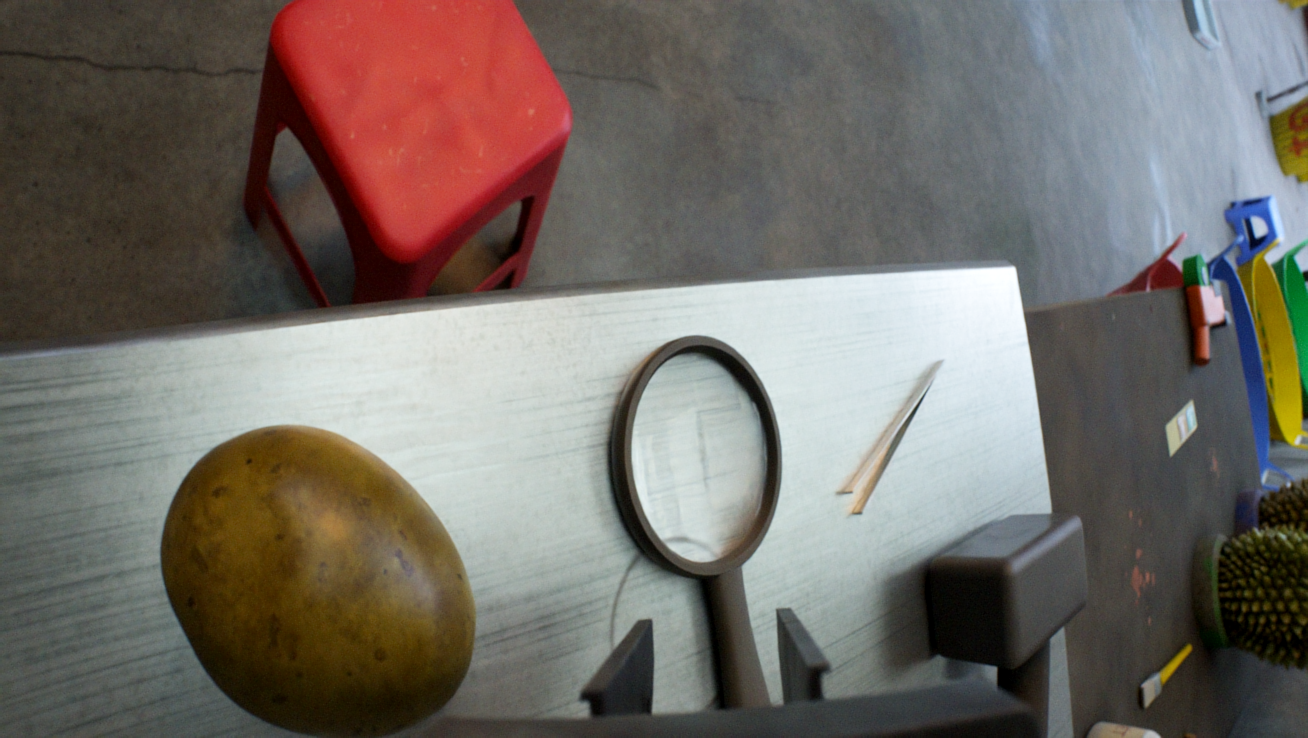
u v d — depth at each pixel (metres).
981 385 0.415
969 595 0.331
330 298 0.980
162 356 0.188
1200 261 1.023
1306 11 8.052
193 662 0.182
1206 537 0.915
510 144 0.703
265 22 0.966
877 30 1.821
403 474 0.227
